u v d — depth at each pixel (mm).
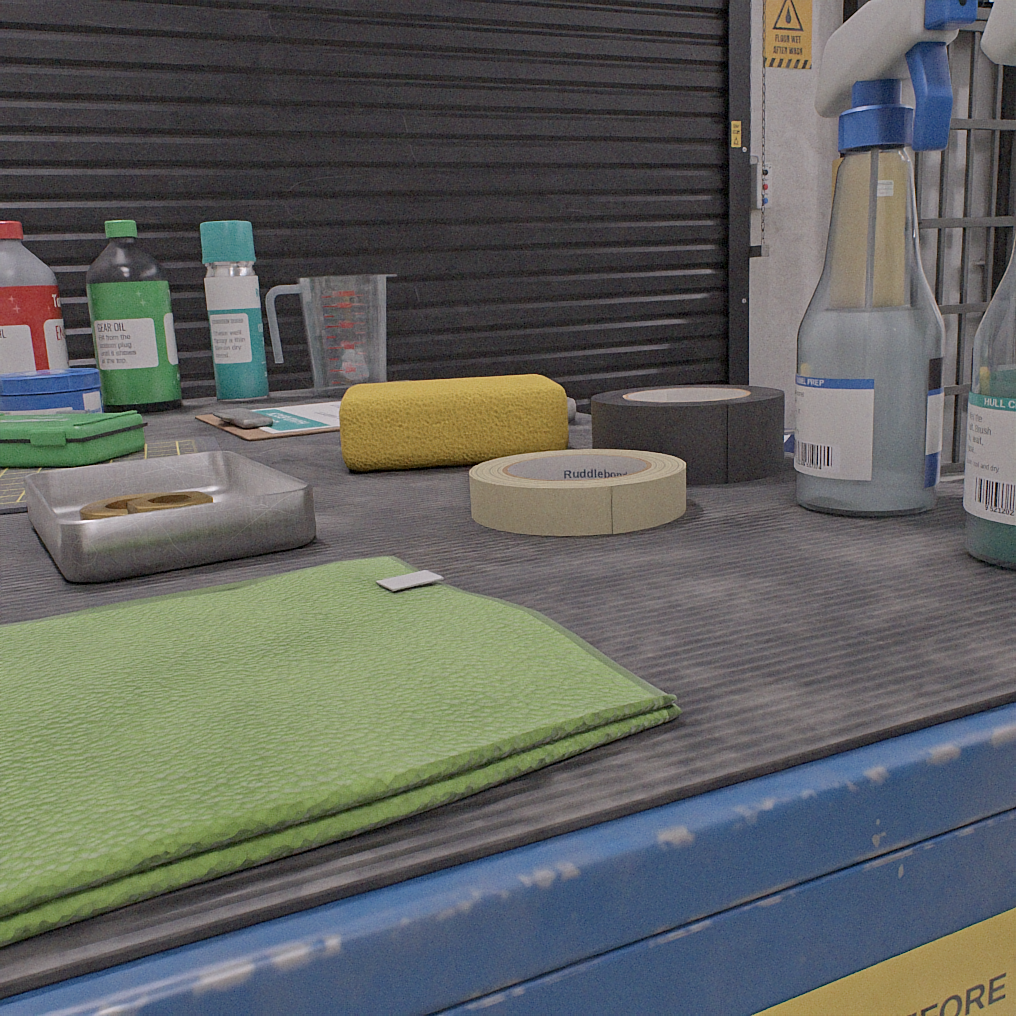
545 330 3986
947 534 465
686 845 234
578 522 495
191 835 210
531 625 329
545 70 3793
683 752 263
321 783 227
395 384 747
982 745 272
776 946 252
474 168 3757
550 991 224
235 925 203
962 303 4812
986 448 405
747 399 611
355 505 593
